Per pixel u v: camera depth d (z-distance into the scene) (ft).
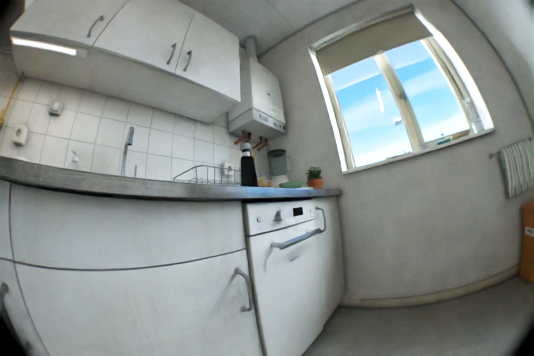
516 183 1.011
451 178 2.288
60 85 1.296
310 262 2.323
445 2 1.833
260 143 4.725
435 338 0.983
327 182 4.110
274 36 5.465
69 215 0.550
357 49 4.061
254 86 4.068
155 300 0.809
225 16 4.358
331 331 2.365
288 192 2.119
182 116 3.364
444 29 2.132
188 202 1.265
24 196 0.288
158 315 0.771
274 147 5.292
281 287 1.735
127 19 1.530
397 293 2.541
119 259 0.738
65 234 0.493
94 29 1.110
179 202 1.206
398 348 1.252
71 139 1.532
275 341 1.387
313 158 4.432
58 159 1.316
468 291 1.377
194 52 2.578
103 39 1.263
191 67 2.481
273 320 1.484
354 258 3.383
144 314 0.701
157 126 2.876
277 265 1.787
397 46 3.263
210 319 1.047
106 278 0.618
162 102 2.800
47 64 0.827
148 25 1.851
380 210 3.223
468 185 1.998
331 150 4.144
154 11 1.931
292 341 1.573
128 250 0.807
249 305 1.257
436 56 2.841
